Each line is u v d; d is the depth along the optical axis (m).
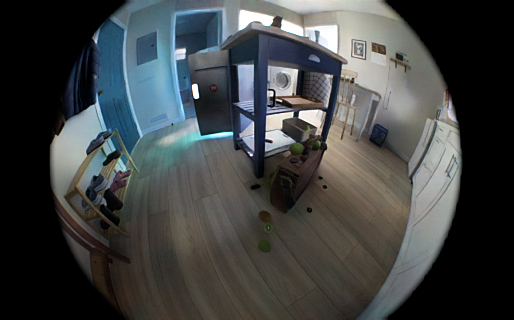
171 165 0.993
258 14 1.218
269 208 0.702
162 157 1.089
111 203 0.420
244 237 0.564
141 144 1.342
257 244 0.535
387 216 0.524
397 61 0.511
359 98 1.553
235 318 0.221
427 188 0.261
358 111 1.676
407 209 0.488
